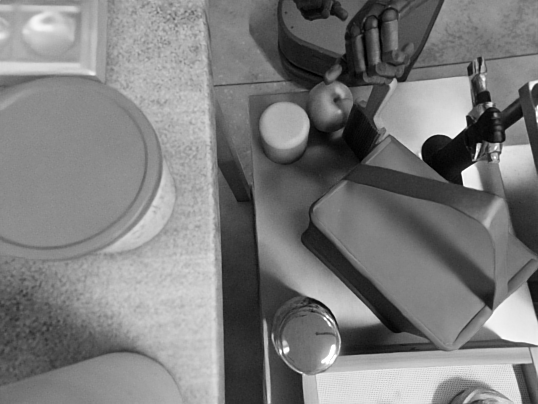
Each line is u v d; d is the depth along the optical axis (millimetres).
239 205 1022
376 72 358
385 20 338
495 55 1345
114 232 227
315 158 636
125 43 345
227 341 942
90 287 297
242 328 949
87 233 229
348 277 555
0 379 284
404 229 429
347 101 585
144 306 293
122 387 216
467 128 509
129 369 243
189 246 303
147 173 235
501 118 479
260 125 569
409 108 654
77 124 245
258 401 911
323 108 581
